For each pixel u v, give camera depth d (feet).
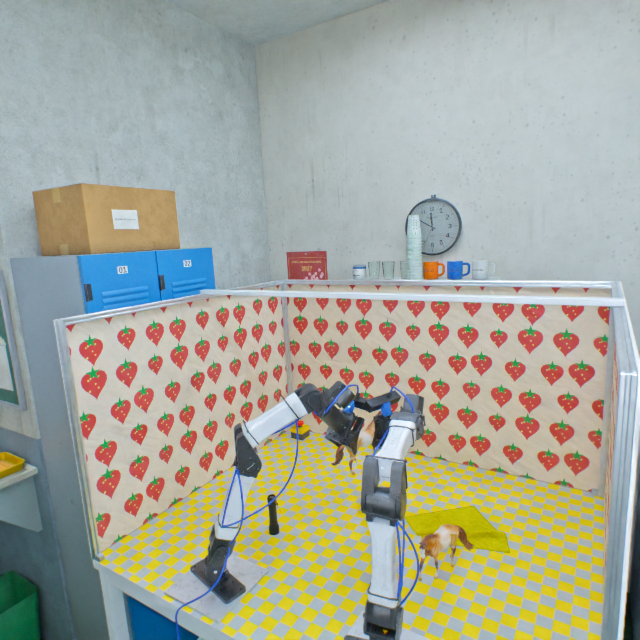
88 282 4.902
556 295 5.332
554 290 5.333
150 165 7.247
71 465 5.696
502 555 4.535
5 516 5.957
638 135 6.304
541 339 5.503
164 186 7.500
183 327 5.688
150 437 5.351
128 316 5.017
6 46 5.437
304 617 3.918
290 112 9.069
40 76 5.779
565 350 5.386
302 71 8.772
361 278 8.460
